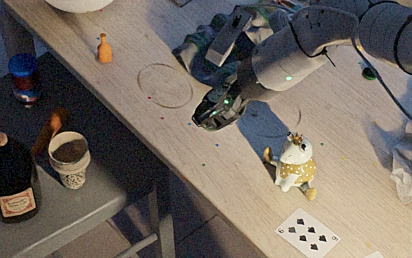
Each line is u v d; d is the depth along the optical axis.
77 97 2.158
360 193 1.665
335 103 1.783
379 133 1.743
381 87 1.807
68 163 1.915
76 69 1.829
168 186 2.098
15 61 2.075
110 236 2.479
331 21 1.219
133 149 2.074
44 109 2.137
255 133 1.741
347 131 1.745
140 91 1.797
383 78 1.820
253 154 1.713
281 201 1.655
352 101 1.786
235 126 1.750
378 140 1.733
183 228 2.495
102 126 2.110
